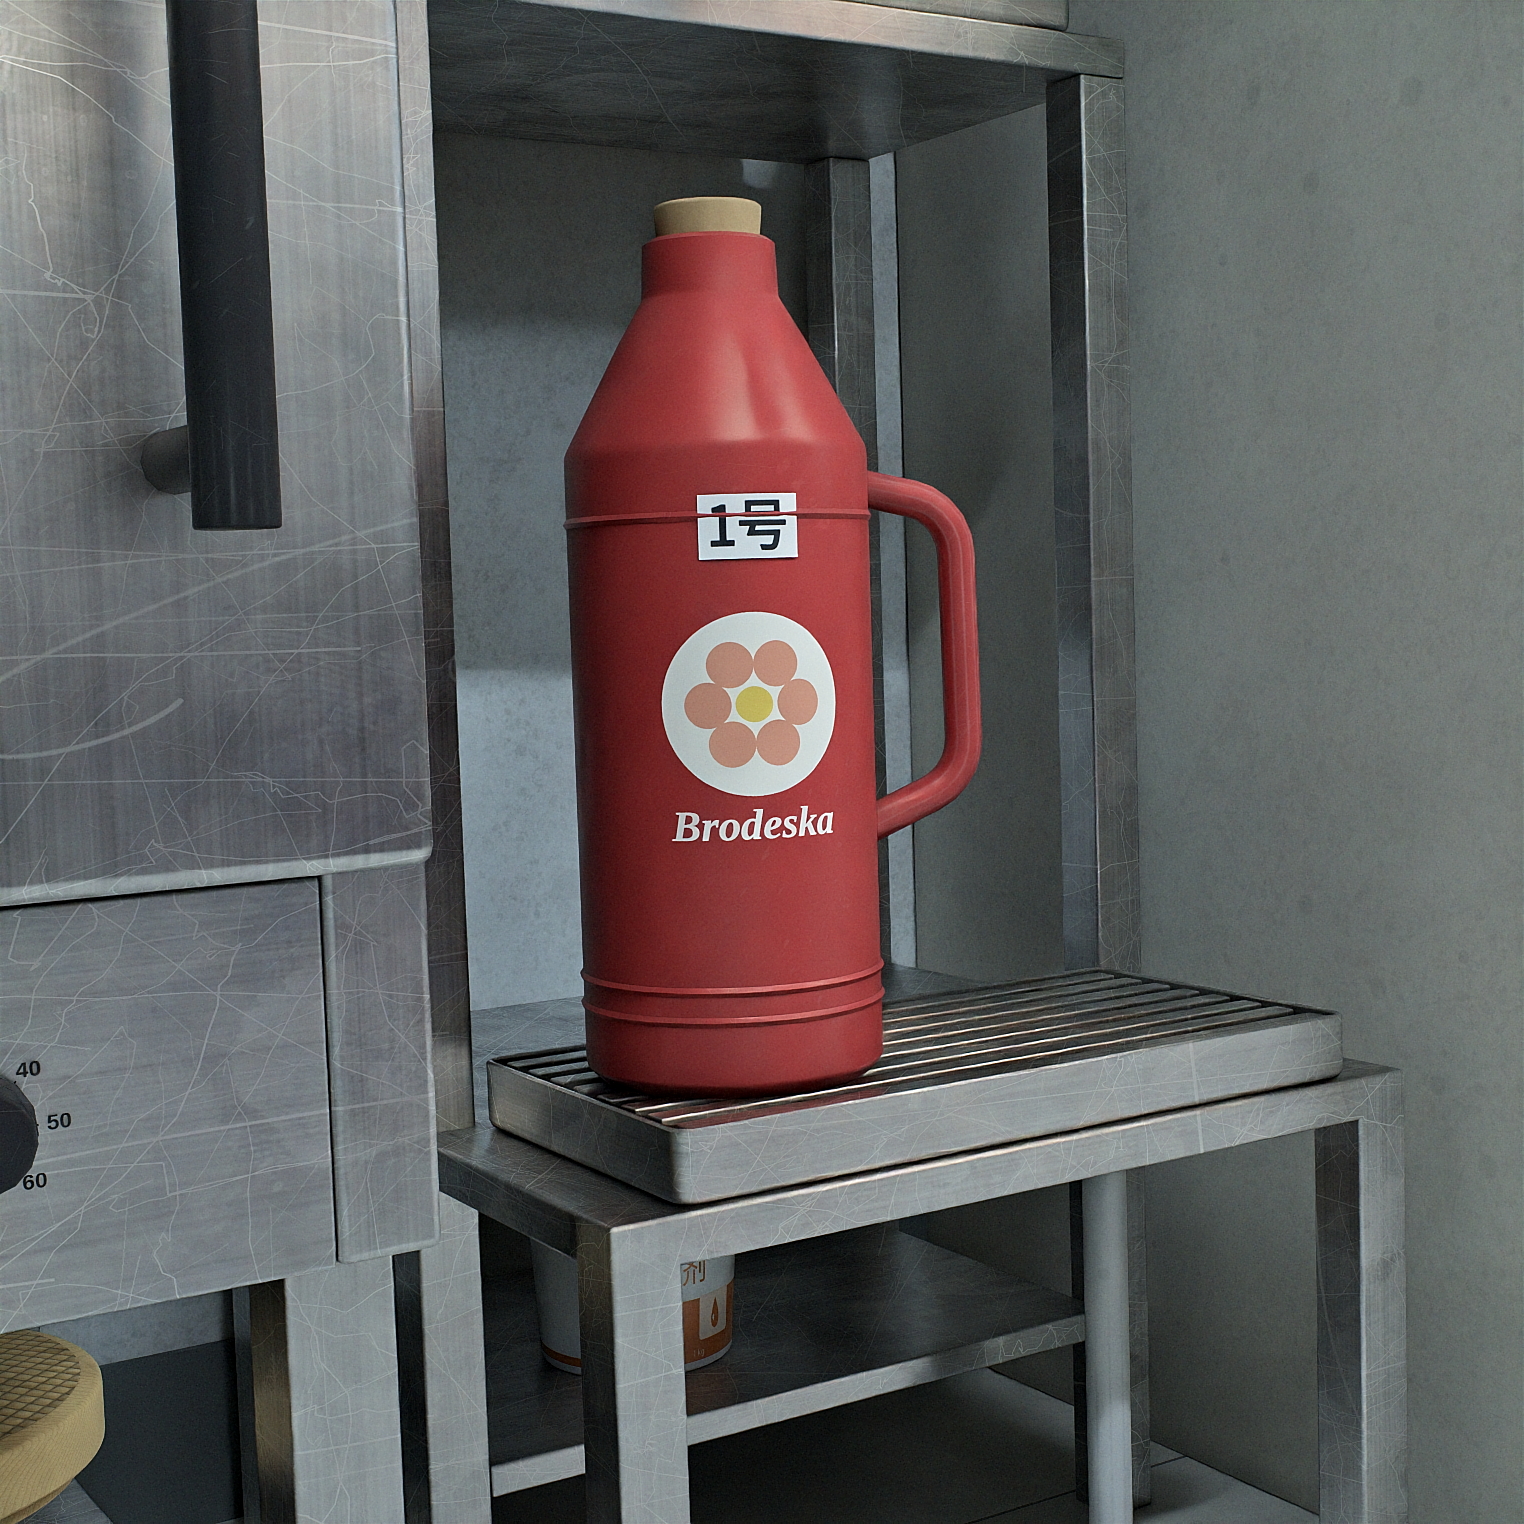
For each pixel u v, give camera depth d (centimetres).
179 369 59.9
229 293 54.3
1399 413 109.1
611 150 132.0
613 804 89.4
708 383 87.6
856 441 90.5
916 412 142.5
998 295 134.7
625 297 132.9
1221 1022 101.6
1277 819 117.9
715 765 87.4
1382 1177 103.3
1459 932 108.1
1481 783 106.4
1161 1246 128.0
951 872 142.7
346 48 61.9
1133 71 123.4
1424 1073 110.6
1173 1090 96.6
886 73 112.4
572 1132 90.8
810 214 135.2
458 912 97.4
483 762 129.5
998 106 120.9
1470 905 107.4
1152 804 126.1
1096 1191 107.9
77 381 58.4
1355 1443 104.0
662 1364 83.0
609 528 88.3
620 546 88.0
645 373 88.6
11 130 57.2
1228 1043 98.2
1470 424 105.5
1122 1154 94.7
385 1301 69.6
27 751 58.2
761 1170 85.4
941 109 121.2
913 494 93.9
